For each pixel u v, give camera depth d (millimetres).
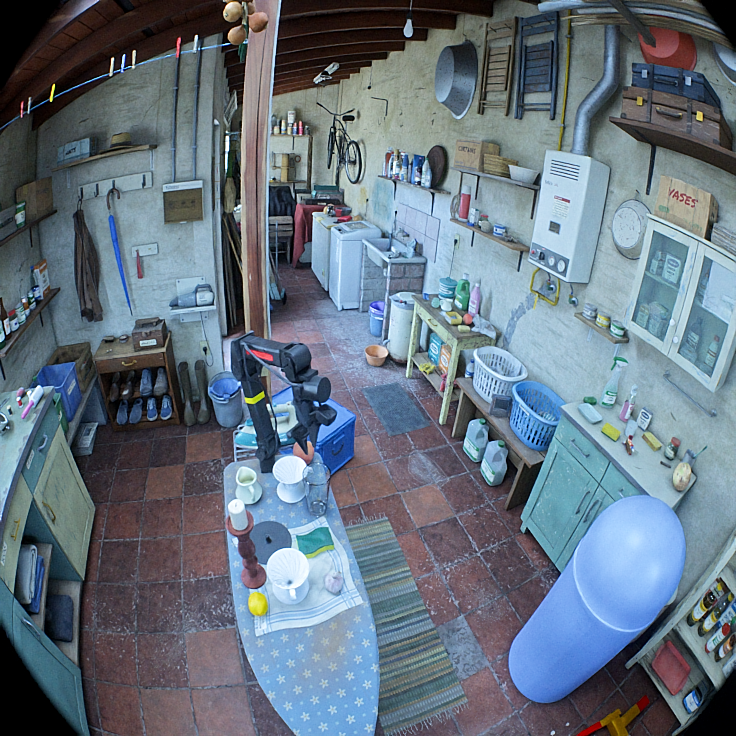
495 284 2844
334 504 1154
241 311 4510
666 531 853
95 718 721
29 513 1004
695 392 1328
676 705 809
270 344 1003
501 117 2468
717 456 1182
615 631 871
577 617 1012
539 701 1209
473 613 1676
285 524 1059
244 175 1201
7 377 1353
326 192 6322
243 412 2881
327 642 769
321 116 6423
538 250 2060
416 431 2929
